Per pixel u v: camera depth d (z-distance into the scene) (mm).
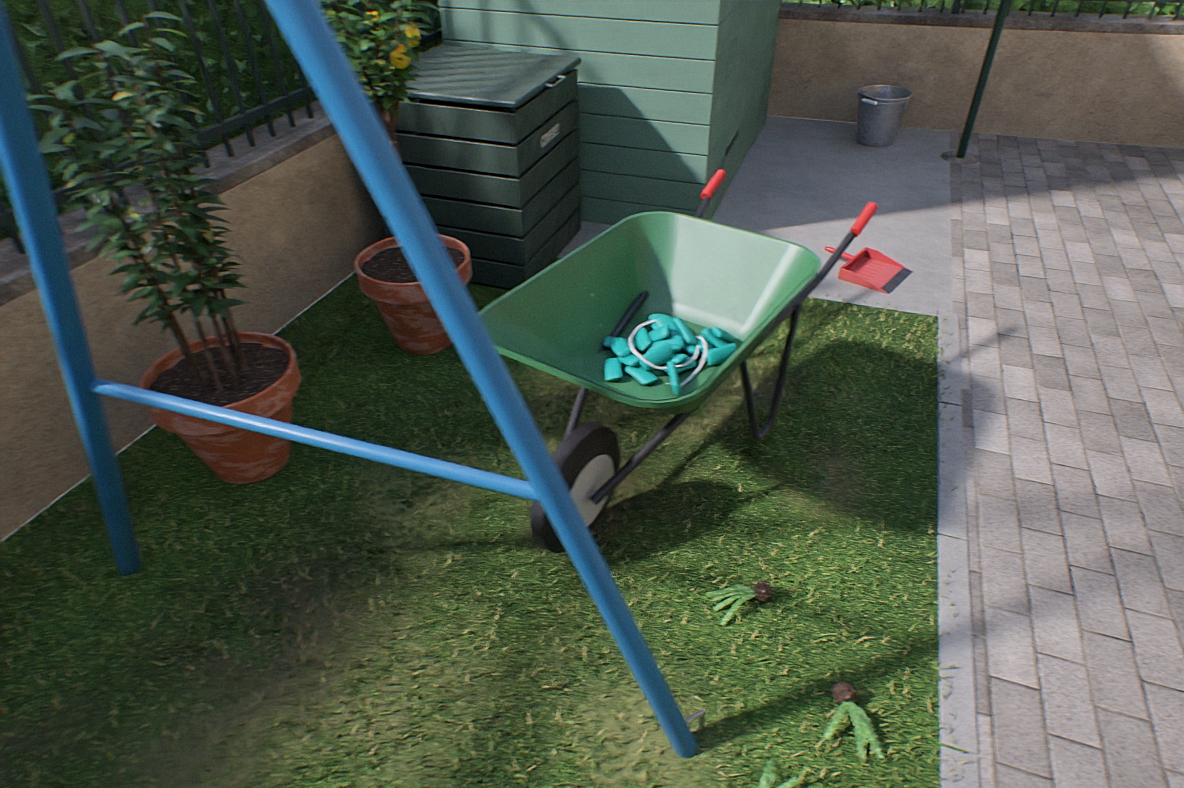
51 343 2066
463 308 1013
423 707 1650
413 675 1711
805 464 2254
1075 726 1611
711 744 1579
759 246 2178
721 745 1577
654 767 1542
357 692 1680
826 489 2169
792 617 1824
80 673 1732
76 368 1421
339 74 855
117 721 1639
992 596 1872
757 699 1657
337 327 2888
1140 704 1651
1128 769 1542
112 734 1617
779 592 1883
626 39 3104
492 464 2265
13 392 1999
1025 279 3132
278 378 2107
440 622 1822
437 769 1544
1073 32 4142
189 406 1400
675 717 1492
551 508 1196
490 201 2897
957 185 3926
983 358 2685
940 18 4296
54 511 2133
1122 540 2015
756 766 1543
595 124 3347
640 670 1408
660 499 2142
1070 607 1847
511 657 1744
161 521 2097
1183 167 4058
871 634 1786
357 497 2161
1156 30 4030
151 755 1579
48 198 1184
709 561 1962
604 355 2127
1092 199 3756
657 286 2324
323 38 839
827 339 2792
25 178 1138
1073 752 1568
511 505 2129
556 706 1648
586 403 2498
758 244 2179
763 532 2041
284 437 1348
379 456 1292
